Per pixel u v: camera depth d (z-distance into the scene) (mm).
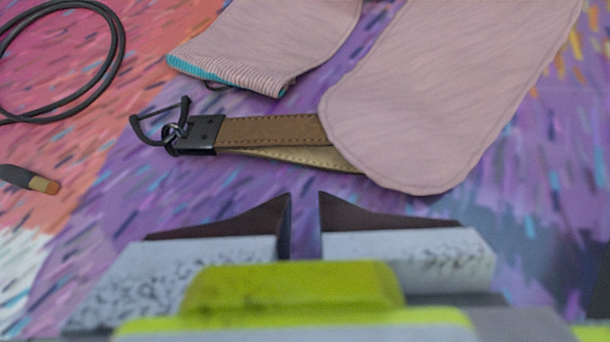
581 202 165
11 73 249
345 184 185
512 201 170
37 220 206
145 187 203
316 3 224
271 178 193
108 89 231
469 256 76
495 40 198
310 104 205
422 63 200
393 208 177
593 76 185
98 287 74
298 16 225
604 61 187
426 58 201
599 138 174
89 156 216
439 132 175
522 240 164
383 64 204
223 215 190
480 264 77
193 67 207
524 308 64
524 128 181
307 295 51
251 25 226
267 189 191
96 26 252
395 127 166
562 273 157
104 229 198
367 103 177
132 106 224
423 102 190
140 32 244
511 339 58
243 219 107
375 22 217
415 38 206
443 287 80
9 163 223
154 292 72
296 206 185
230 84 198
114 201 203
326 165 179
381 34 211
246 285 54
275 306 51
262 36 220
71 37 252
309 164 178
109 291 73
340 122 166
